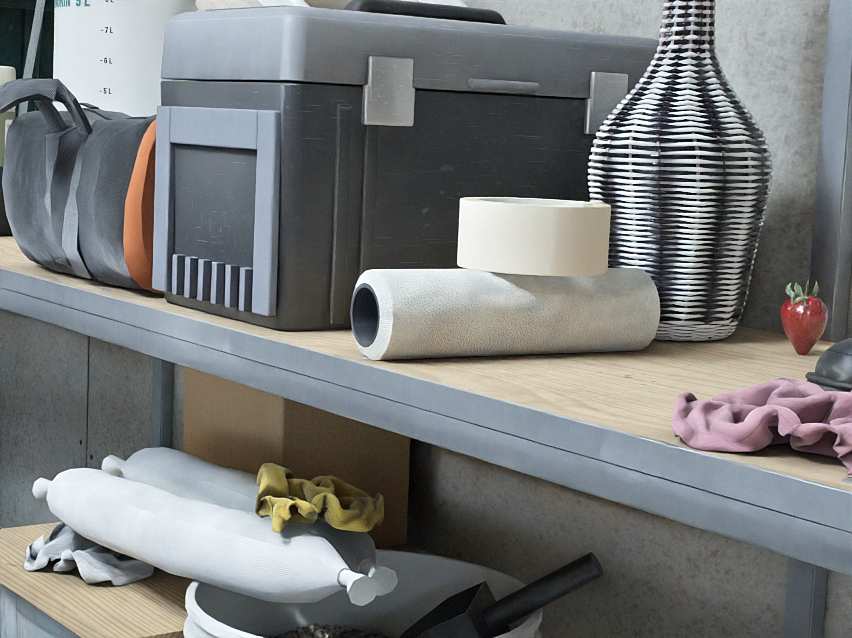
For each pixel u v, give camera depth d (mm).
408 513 1818
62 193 1458
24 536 1727
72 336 2538
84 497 1521
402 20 1232
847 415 857
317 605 1505
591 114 1343
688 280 1231
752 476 794
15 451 2742
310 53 1182
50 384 2614
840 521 751
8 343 2751
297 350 1132
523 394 979
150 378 2324
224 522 1343
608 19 1527
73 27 1863
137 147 1364
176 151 1320
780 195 1364
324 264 1216
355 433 1704
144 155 1358
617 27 1517
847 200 1292
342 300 1222
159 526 1395
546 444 919
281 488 1333
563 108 1331
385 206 1241
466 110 1273
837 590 1330
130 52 1845
